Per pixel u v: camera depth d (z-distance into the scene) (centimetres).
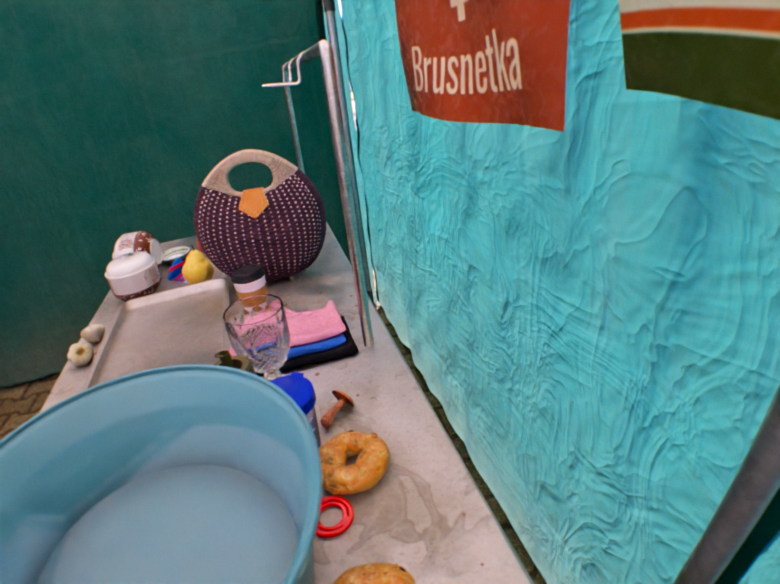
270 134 193.9
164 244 136.2
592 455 73.5
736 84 28.1
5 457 36.2
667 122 46.1
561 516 88.1
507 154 81.0
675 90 34.7
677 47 32.6
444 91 81.7
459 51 74.4
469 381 130.6
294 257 96.8
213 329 84.3
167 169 186.2
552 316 78.2
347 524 44.5
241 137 190.5
